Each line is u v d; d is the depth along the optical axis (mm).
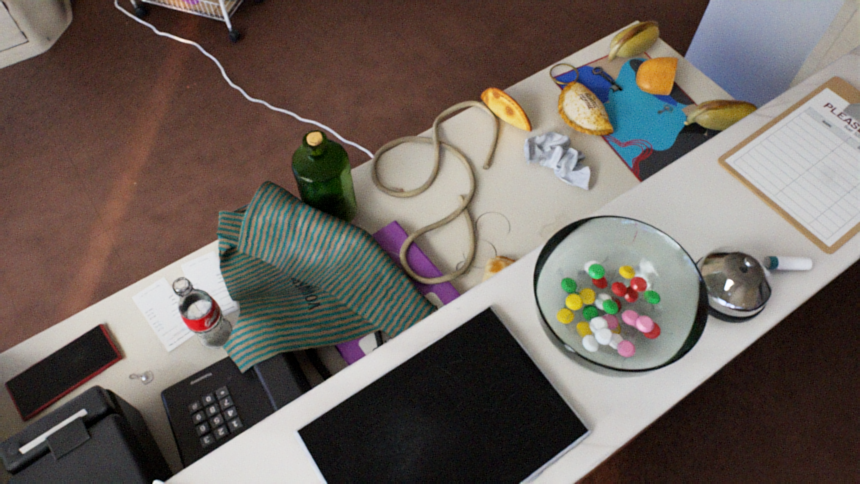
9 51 2291
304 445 607
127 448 764
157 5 2496
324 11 2487
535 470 597
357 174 1142
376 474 594
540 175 1145
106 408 796
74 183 2054
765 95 1725
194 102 2237
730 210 761
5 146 2129
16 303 1835
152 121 2191
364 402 629
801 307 1852
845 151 805
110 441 767
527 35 2428
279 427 625
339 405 627
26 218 1984
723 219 755
